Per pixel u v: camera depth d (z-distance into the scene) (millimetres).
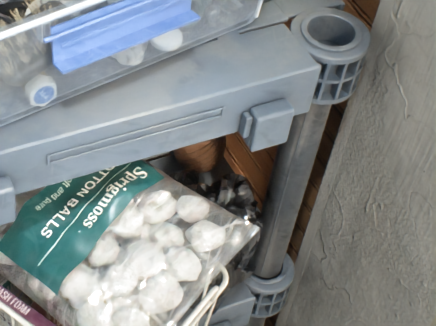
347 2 1019
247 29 907
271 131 879
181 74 860
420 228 935
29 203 951
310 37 893
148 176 947
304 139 983
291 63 871
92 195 940
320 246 1142
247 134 883
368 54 945
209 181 1279
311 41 889
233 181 1072
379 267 1026
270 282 1161
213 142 1245
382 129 955
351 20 911
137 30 794
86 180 958
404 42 885
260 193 1345
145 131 842
